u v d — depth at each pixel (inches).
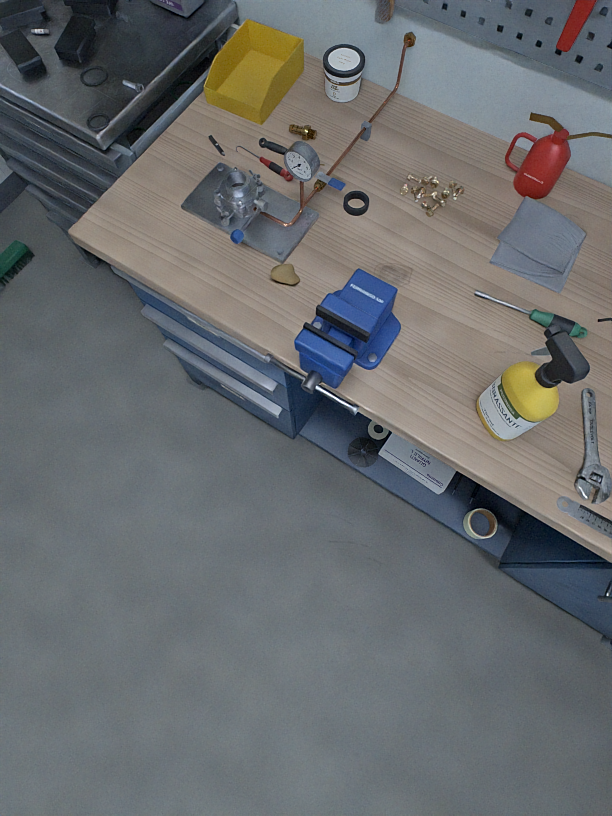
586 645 59.77
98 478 67.62
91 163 46.00
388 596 61.98
